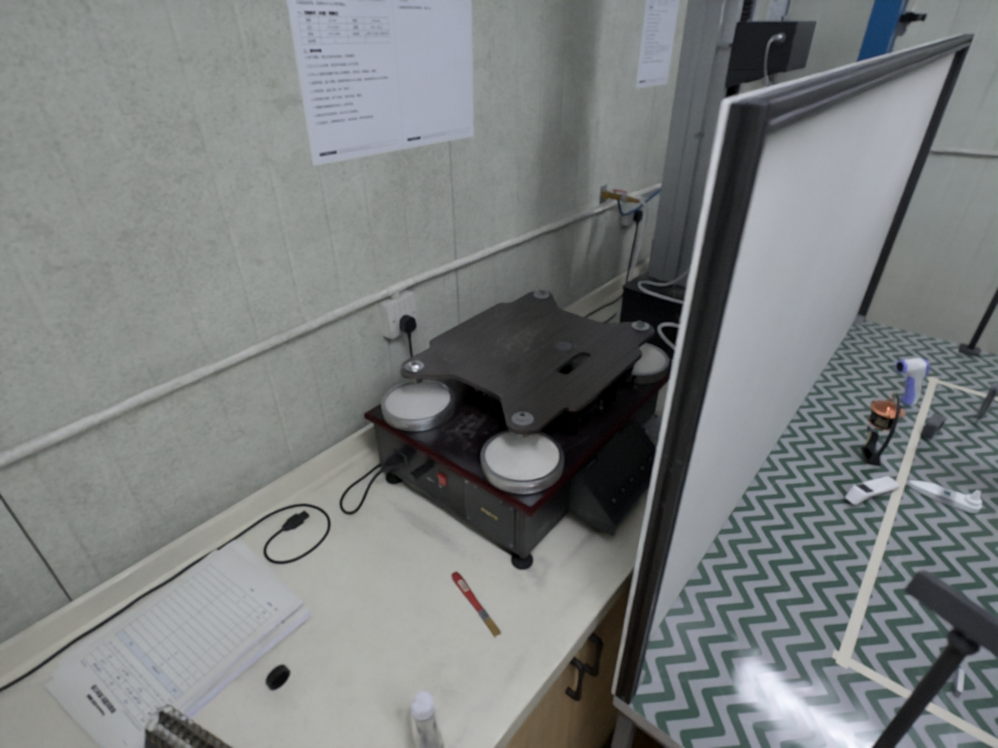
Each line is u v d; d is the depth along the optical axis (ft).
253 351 3.375
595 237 6.154
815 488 4.714
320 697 2.824
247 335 3.379
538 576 3.418
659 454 2.300
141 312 2.880
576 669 3.620
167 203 2.797
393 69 3.505
